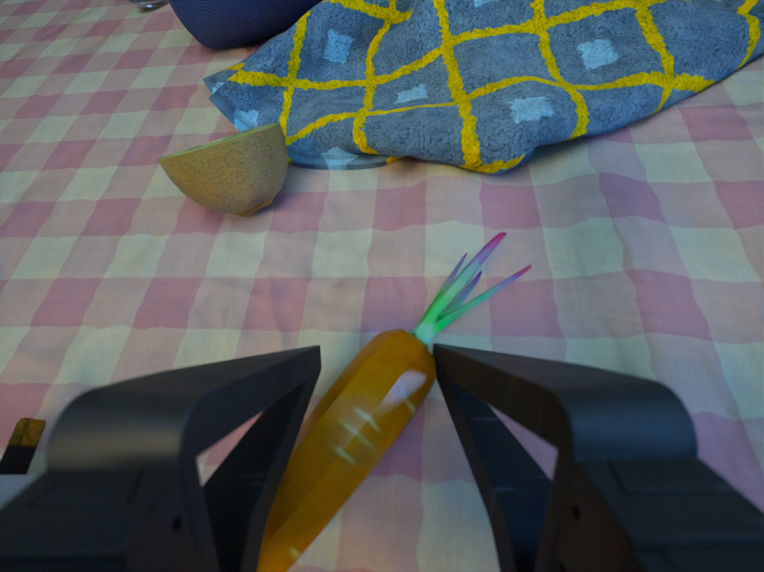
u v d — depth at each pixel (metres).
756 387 0.121
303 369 0.106
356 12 0.204
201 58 0.265
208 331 0.155
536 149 0.184
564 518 0.053
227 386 0.061
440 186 0.169
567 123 0.152
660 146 0.176
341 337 0.146
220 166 0.145
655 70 0.170
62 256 0.185
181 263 0.174
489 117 0.155
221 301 0.161
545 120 0.149
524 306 0.144
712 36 0.175
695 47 0.172
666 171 0.169
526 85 0.164
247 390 0.069
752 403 0.119
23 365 0.157
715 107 0.185
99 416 0.050
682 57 0.171
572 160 0.172
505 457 0.086
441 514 0.114
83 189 0.209
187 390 0.056
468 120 0.156
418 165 0.183
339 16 0.202
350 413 0.103
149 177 0.207
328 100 0.210
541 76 0.174
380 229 0.171
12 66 0.292
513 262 0.154
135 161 0.216
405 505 0.116
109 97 0.253
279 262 0.168
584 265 0.146
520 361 0.081
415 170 0.182
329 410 0.104
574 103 0.158
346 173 0.191
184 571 0.050
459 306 0.139
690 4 0.182
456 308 0.138
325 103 0.206
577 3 0.188
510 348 0.137
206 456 0.130
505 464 0.084
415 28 0.199
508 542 0.072
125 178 0.209
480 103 0.167
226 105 0.202
